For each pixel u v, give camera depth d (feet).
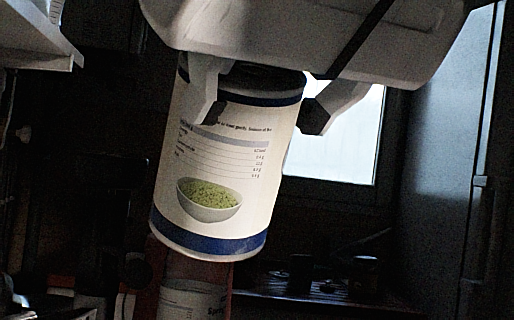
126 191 3.568
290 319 6.721
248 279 7.626
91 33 6.356
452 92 7.417
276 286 7.274
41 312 4.206
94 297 3.530
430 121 7.909
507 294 6.532
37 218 7.494
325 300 6.902
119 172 3.474
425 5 1.400
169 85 8.461
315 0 1.248
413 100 8.512
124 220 3.581
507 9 6.482
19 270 8.305
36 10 2.295
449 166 7.263
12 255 8.293
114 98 8.399
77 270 3.569
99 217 3.519
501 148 6.497
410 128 8.495
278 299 6.649
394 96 8.677
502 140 6.496
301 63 1.318
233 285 8.100
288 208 8.613
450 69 7.541
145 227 8.444
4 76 5.931
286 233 8.618
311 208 8.668
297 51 1.292
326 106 1.523
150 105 8.443
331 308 6.702
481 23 6.938
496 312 6.525
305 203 8.627
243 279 7.881
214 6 1.133
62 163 8.329
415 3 1.382
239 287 7.962
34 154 7.526
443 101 7.620
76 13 6.340
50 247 8.334
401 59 1.455
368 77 1.441
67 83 6.957
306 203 8.629
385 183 8.688
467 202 6.759
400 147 8.734
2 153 6.488
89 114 8.349
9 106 6.683
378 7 1.267
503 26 6.494
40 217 7.522
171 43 1.148
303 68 1.332
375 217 8.725
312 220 8.646
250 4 1.170
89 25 6.353
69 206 8.346
